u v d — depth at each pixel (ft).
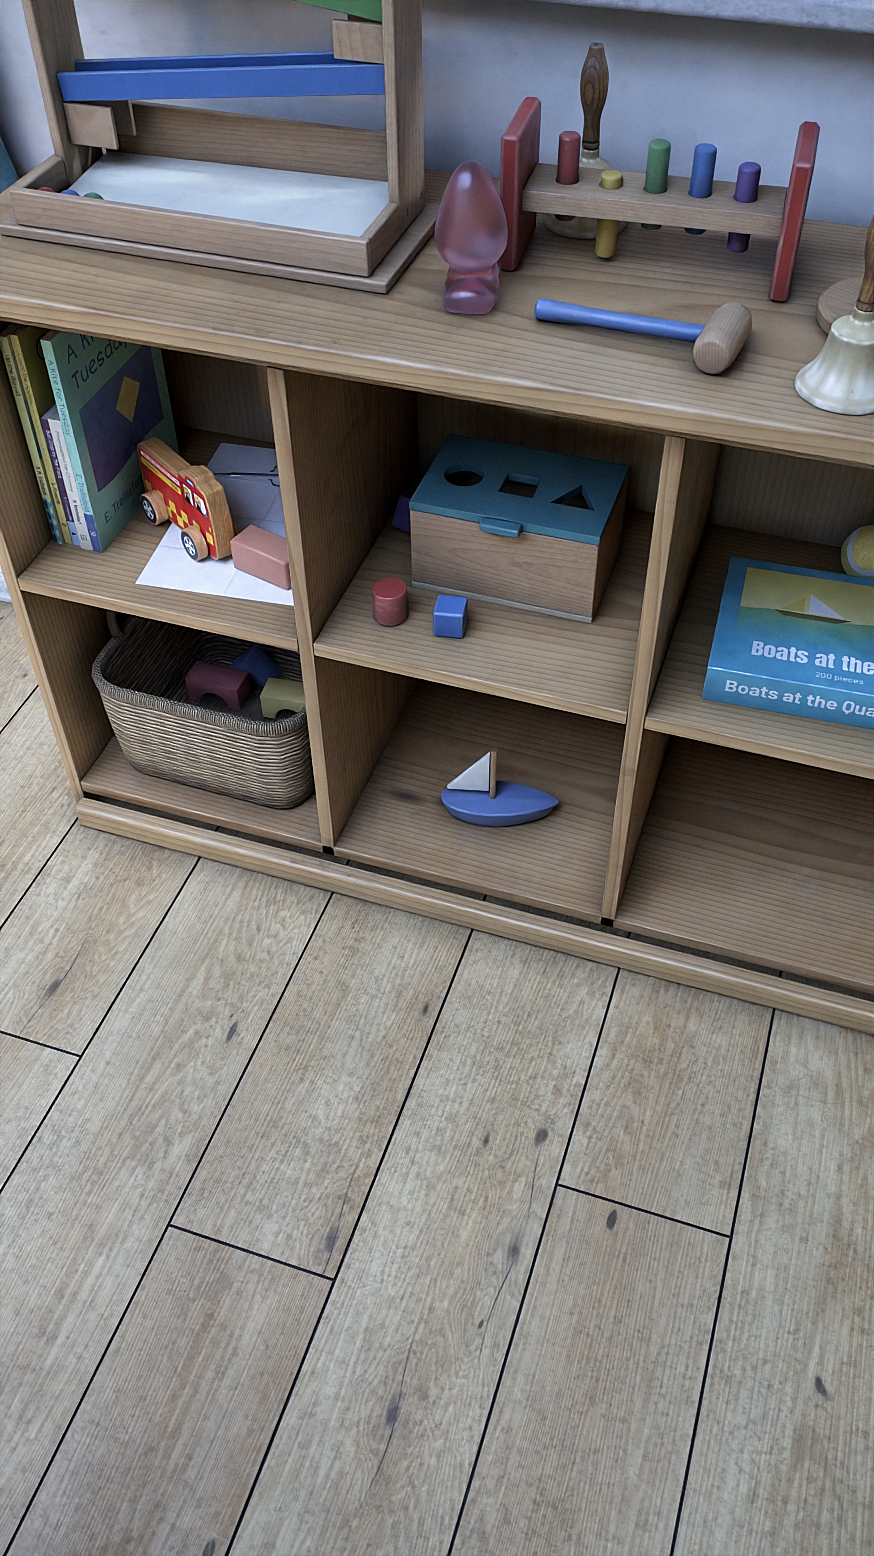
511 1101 4.847
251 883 5.563
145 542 5.035
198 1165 4.689
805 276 3.925
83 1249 4.470
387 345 3.655
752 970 5.099
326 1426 4.077
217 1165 4.678
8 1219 4.545
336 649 4.607
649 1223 4.521
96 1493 3.950
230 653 6.229
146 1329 4.283
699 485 4.326
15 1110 4.834
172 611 4.749
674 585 4.287
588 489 4.603
